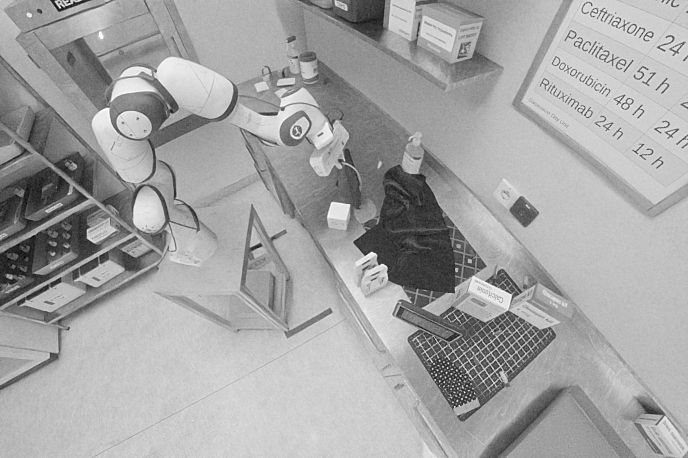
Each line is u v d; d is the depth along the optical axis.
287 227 2.070
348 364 1.571
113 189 1.587
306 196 1.074
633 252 0.540
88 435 1.327
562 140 0.583
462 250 0.932
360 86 1.332
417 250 0.912
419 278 0.882
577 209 0.636
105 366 1.545
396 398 1.345
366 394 1.479
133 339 1.644
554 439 0.616
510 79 0.637
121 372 1.529
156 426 1.374
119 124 0.446
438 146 1.053
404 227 0.969
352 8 0.742
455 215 1.010
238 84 1.563
